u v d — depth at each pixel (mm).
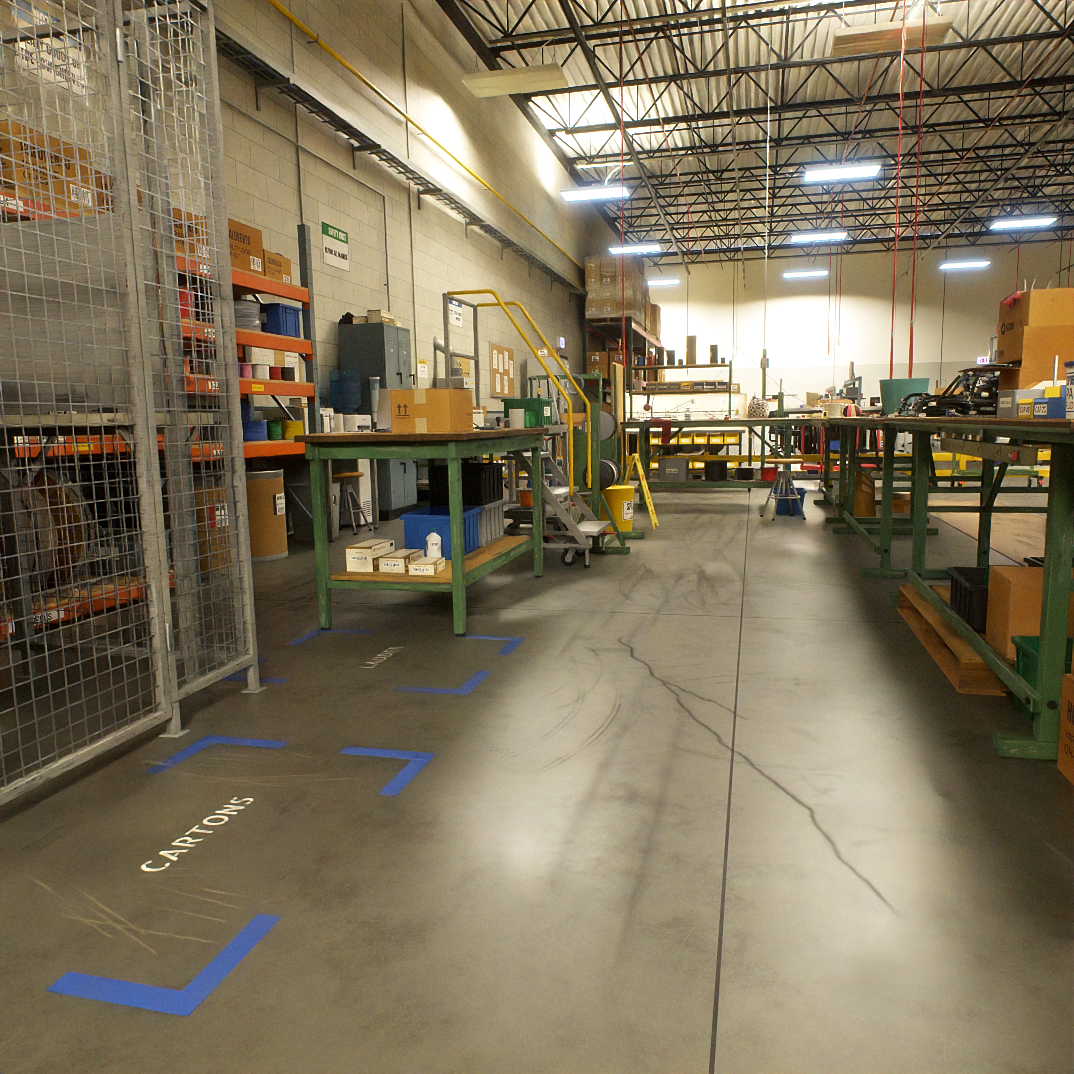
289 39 6923
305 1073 1187
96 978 1400
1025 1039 1225
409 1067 1195
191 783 2160
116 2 2222
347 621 3898
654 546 5993
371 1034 1261
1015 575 2921
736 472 8520
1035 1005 1295
